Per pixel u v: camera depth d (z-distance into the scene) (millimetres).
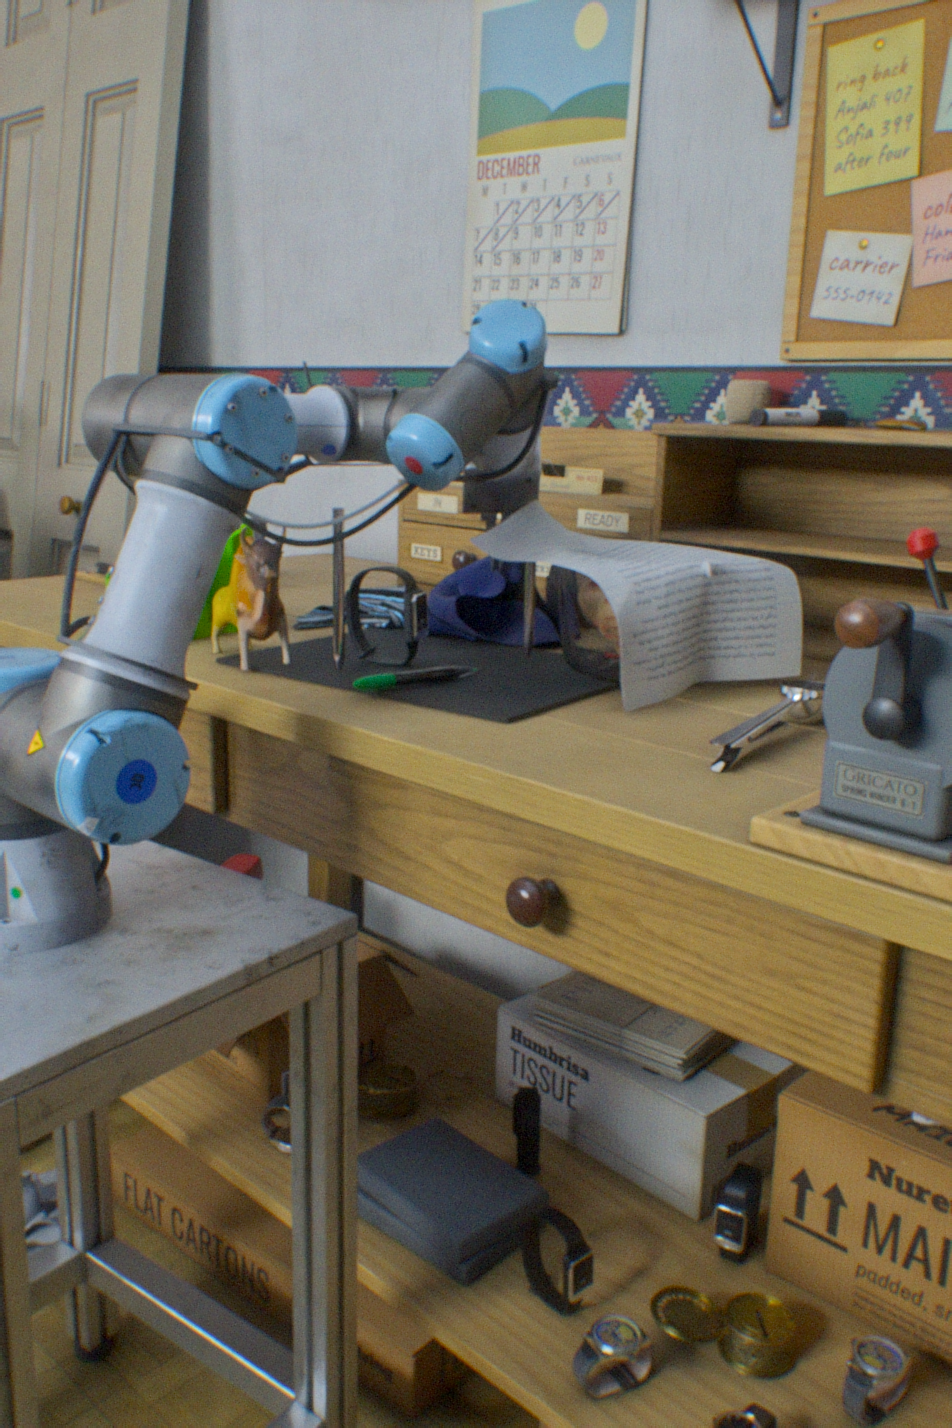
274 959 905
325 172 1801
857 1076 680
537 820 794
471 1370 1295
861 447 1269
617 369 1494
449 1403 1252
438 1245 1150
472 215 1608
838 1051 686
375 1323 1253
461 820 873
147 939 921
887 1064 685
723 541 1244
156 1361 1298
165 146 1906
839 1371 1054
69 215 2082
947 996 653
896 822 635
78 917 913
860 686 638
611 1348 1005
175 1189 1455
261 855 2204
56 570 2149
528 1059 1394
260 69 1865
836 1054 687
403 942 1960
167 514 816
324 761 1002
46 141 2132
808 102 1259
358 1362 1270
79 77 2052
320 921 959
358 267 1784
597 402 1523
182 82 2005
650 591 977
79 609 1373
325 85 1772
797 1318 1114
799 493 1326
